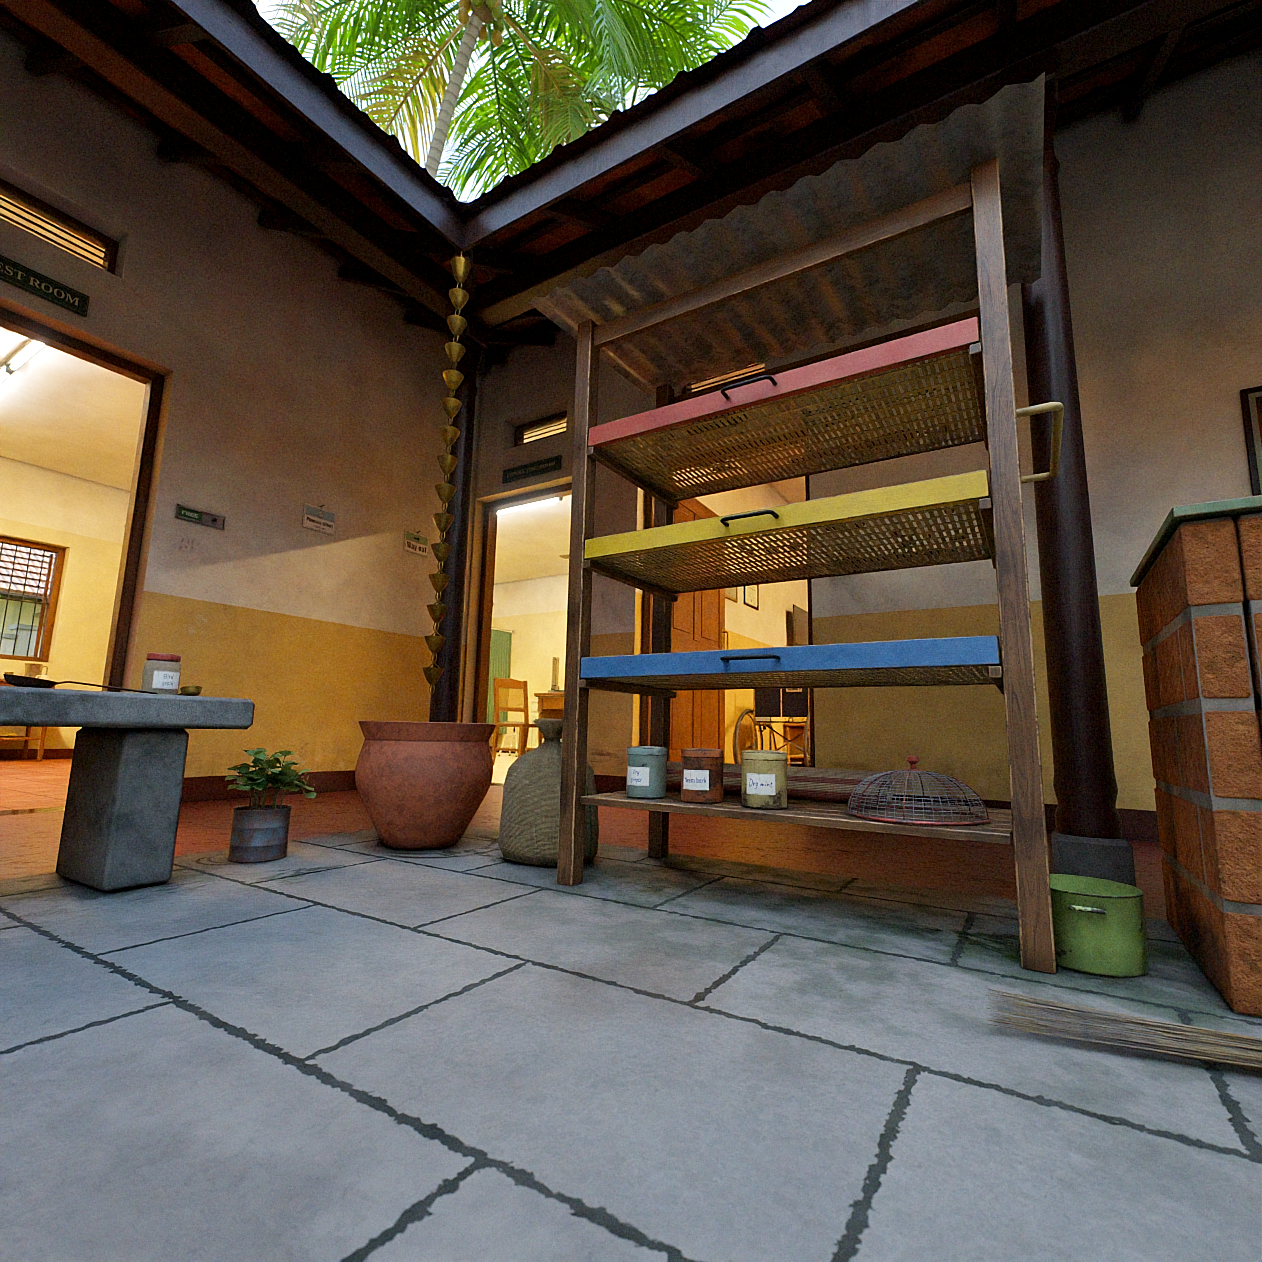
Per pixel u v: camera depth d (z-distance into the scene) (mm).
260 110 2304
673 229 2465
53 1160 559
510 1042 787
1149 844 2429
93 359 2991
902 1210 521
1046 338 1702
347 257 3731
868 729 3114
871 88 2192
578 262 2668
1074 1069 751
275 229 3519
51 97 2818
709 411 1555
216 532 3288
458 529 2887
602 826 2595
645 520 4099
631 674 1571
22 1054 735
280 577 3557
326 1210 508
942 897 1552
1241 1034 851
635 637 3919
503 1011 874
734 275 1587
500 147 12904
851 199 1434
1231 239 2623
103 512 6798
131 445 5841
